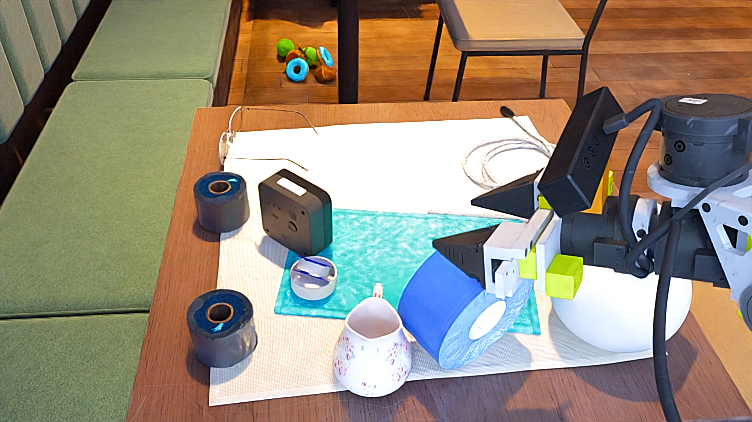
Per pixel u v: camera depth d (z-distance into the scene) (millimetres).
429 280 655
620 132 2486
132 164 1473
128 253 1255
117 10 2099
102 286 1188
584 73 2160
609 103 501
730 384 716
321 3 3330
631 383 714
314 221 793
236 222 876
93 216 1334
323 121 1098
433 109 1138
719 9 3425
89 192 1392
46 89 1839
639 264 476
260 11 3234
